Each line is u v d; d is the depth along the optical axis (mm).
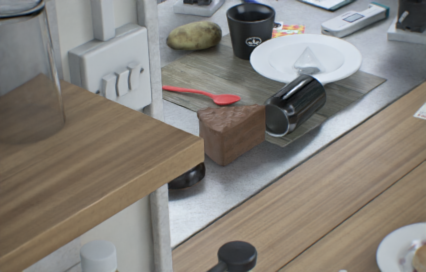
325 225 1586
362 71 1992
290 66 1990
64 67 1086
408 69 1997
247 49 2027
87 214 868
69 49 1084
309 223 1592
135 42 1114
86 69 1074
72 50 1082
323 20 2193
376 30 2144
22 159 932
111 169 913
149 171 910
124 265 1252
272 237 1565
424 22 2085
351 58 1946
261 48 1991
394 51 2062
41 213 860
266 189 1673
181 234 1579
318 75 1897
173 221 1608
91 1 1083
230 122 1713
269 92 1935
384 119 1844
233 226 1592
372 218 1597
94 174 907
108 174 906
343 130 1817
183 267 1512
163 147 940
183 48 2070
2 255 815
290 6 2258
